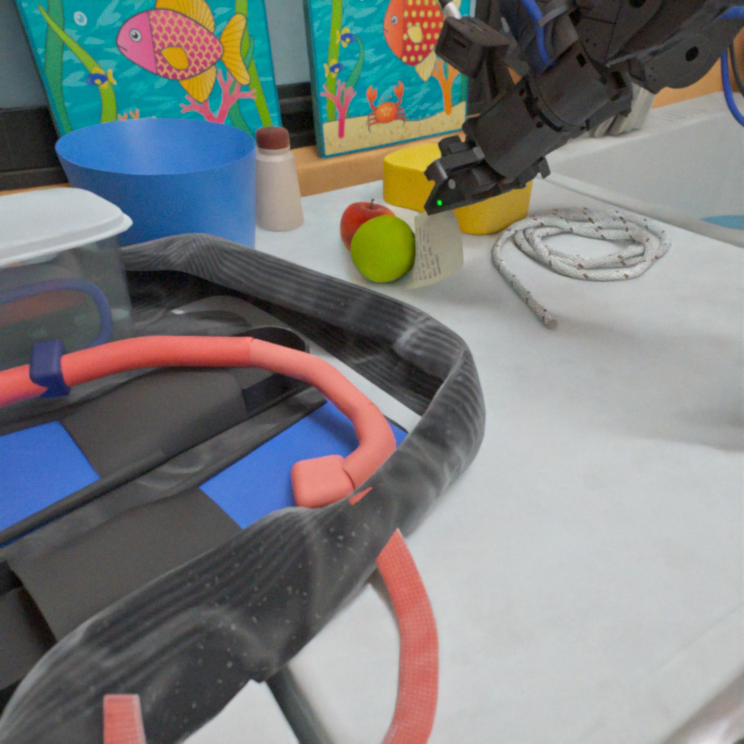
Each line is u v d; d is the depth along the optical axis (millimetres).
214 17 943
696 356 612
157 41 915
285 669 374
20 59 906
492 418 535
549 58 511
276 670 360
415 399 549
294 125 1137
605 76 506
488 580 407
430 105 1190
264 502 448
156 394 501
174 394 500
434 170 542
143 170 800
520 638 376
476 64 562
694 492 472
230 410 511
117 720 316
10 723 302
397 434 507
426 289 717
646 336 640
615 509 457
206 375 516
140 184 640
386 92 1131
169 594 365
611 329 651
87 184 657
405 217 883
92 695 316
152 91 931
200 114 975
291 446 495
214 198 673
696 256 783
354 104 1106
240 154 776
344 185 1144
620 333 645
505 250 800
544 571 413
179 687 344
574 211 879
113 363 502
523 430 523
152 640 350
